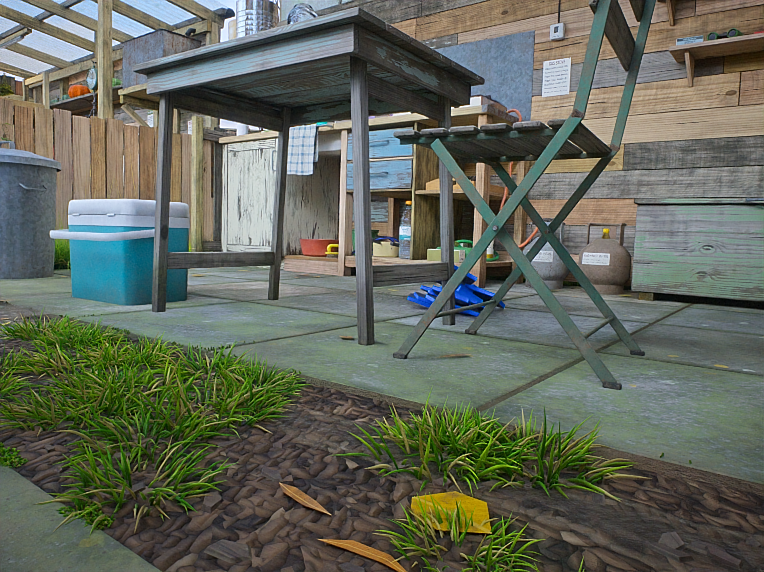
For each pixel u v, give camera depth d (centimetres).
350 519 49.8
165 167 161.7
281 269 370.9
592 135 107.1
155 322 149.1
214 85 171.4
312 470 59.9
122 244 177.7
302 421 75.3
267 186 365.9
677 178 272.5
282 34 125.3
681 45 250.3
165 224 164.5
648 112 278.3
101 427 67.3
